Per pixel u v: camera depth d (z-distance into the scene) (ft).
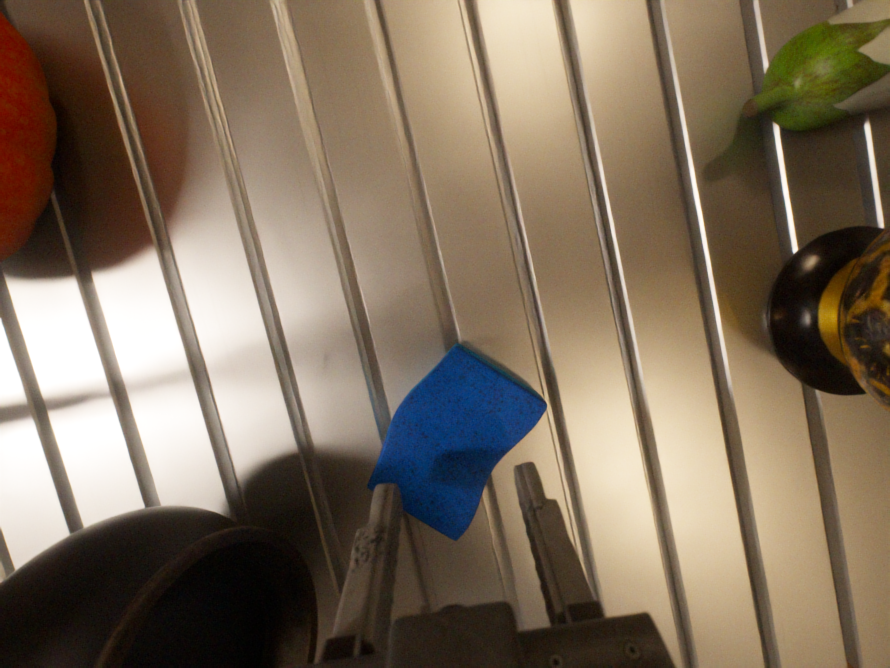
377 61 0.742
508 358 0.786
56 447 0.827
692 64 0.741
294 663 0.626
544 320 0.780
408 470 0.713
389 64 0.780
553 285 0.774
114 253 0.773
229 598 0.600
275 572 0.662
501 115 0.749
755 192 0.759
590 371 0.788
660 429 0.797
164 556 0.573
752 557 0.844
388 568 0.503
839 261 0.727
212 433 0.807
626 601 0.827
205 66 0.773
